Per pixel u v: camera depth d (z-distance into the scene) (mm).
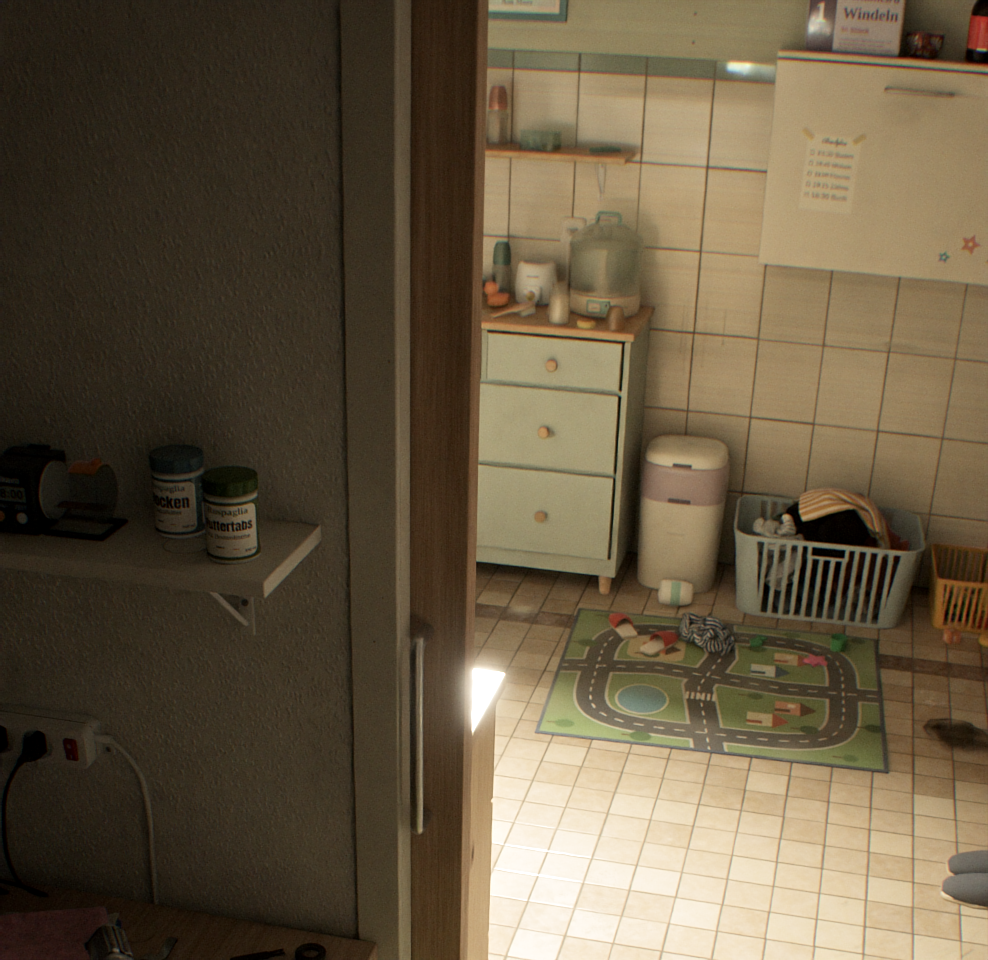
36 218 1479
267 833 1800
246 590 1443
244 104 1373
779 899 3267
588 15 4214
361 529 1555
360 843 1758
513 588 4744
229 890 1859
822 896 3280
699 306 4565
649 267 4542
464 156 1389
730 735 3912
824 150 4075
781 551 4514
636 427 4655
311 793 1754
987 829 3542
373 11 1292
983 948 3123
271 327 1479
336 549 1587
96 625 1710
